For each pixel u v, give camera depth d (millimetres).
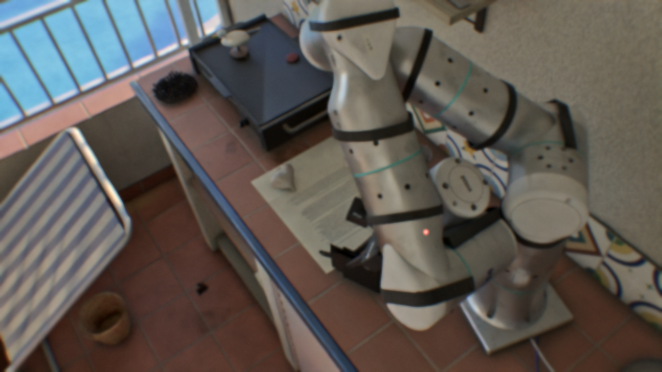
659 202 970
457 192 836
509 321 1116
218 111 1608
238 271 2224
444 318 1168
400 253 784
